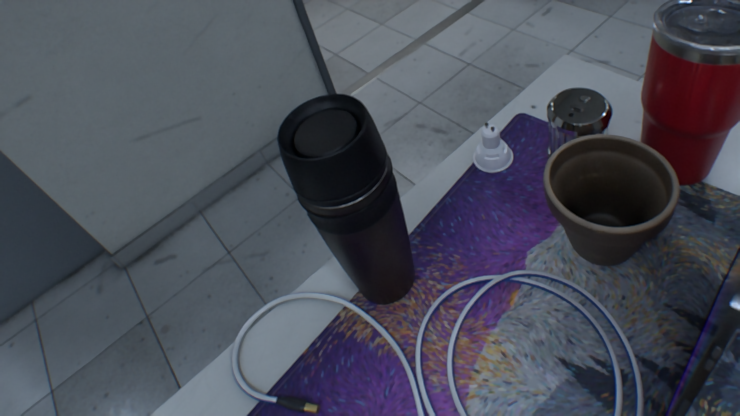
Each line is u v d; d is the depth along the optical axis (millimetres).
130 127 1473
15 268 1532
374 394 433
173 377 1313
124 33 1357
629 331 427
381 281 454
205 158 1694
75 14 1258
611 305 447
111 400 1300
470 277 497
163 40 1437
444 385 426
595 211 512
